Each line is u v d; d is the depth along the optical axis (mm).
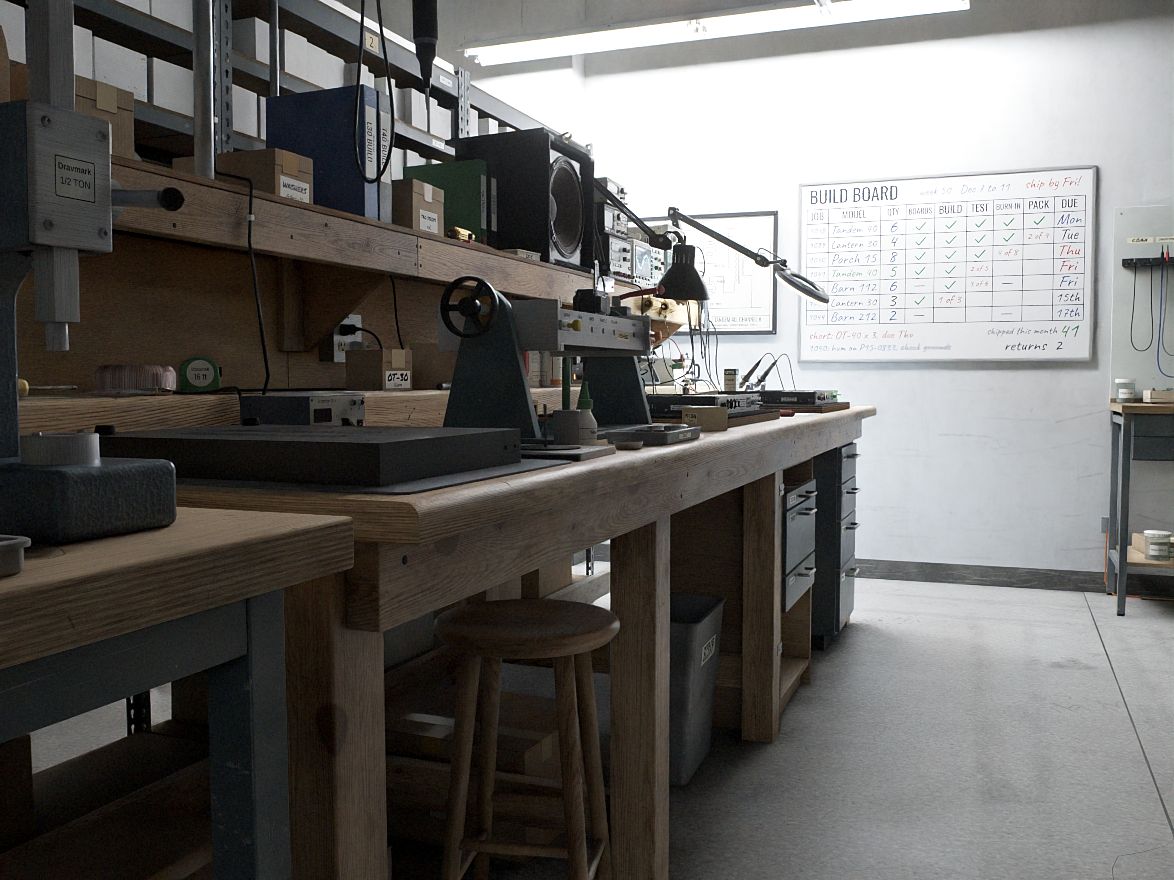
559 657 1652
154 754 2505
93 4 2116
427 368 2510
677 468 1682
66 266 746
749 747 2905
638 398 2309
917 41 5139
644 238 4185
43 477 692
